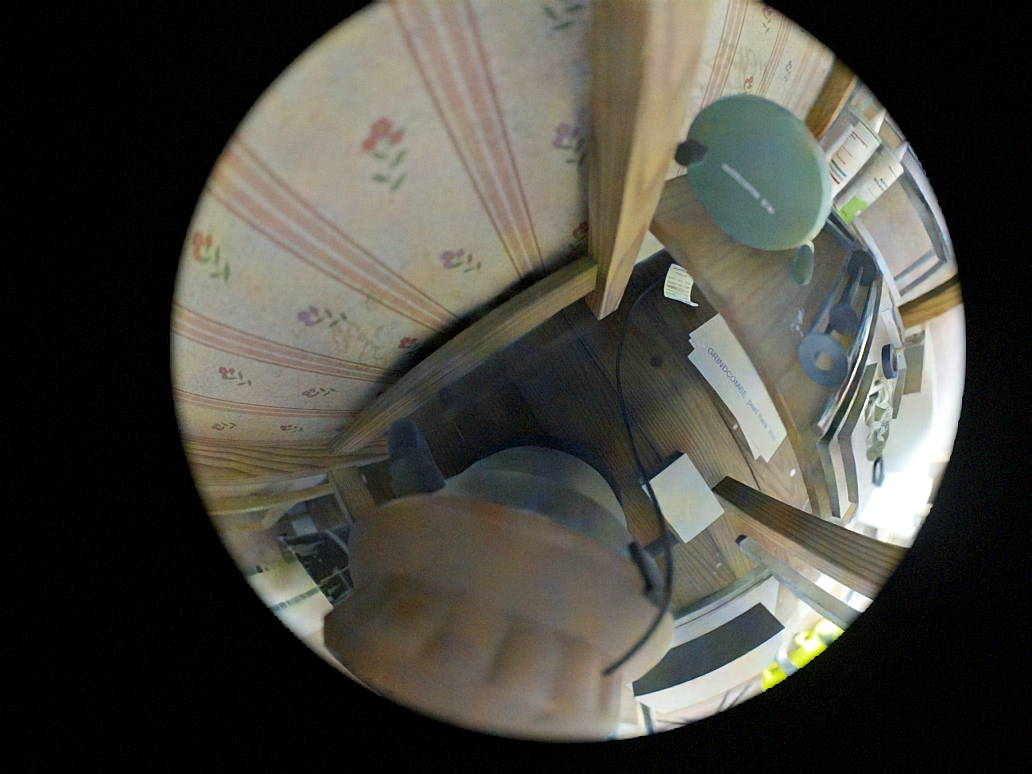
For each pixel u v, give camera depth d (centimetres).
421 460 17.4
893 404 10.4
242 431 8.5
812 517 12.6
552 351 42.1
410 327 23.6
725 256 18.5
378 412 24.3
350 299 14.6
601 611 7.3
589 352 42.5
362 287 14.8
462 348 25.4
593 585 8.3
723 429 37.0
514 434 39.3
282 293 8.5
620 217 16.8
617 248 21.2
